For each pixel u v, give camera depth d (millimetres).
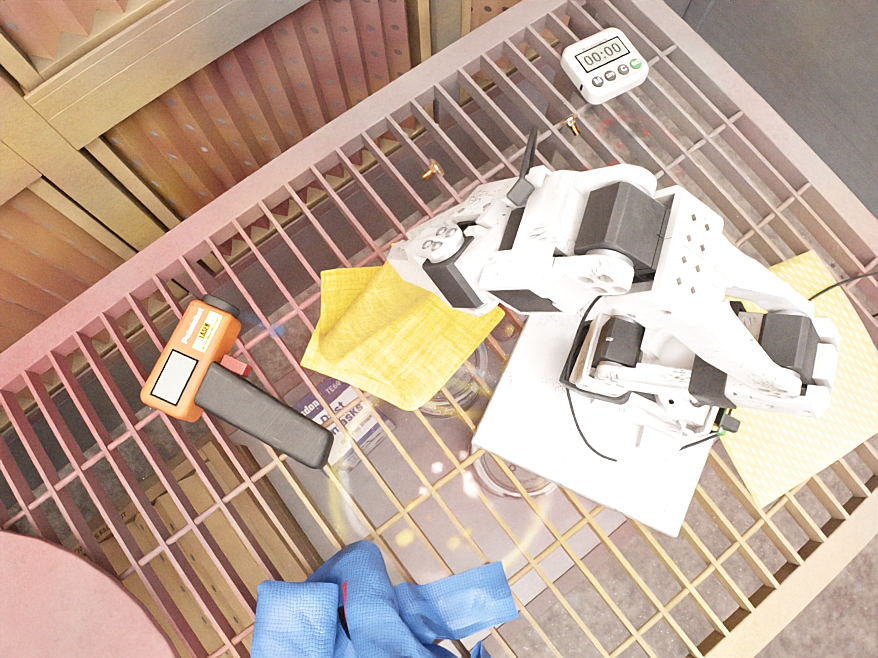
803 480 545
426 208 606
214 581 982
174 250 596
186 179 937
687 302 265
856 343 577
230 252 1160
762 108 642
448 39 1019
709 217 276
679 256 265
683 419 478
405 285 439
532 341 559
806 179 624
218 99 816
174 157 865
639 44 669
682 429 483
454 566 1123
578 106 930
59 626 474
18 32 565
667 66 654
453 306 335
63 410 1168
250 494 1023
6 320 881
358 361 561
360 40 934
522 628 1092
